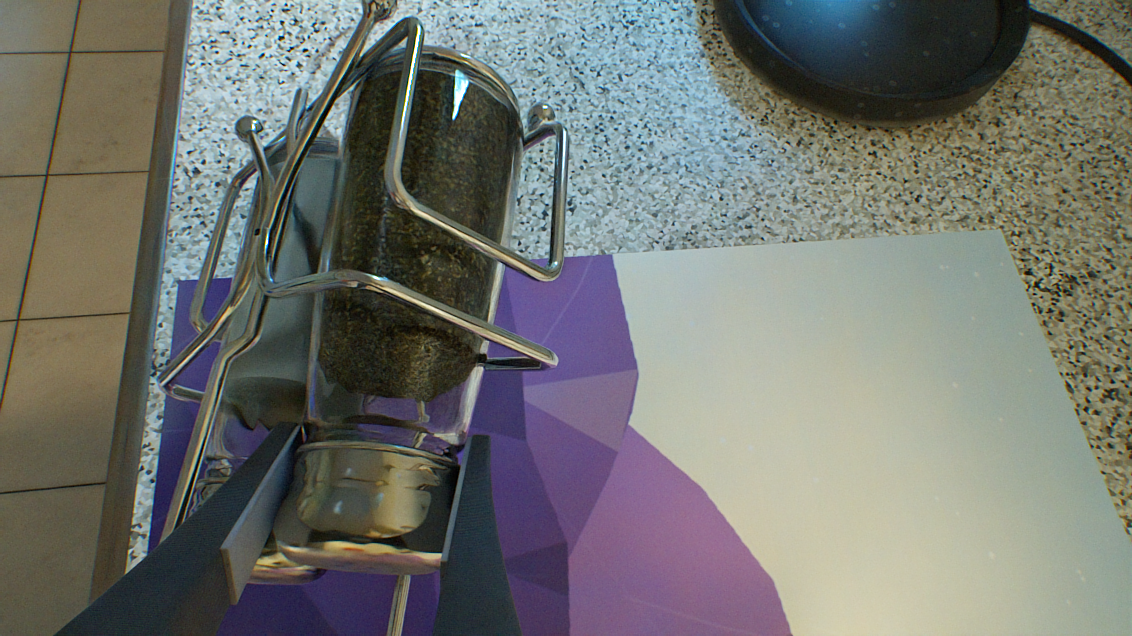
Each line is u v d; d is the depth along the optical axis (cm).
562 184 16.9
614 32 42.6
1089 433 34.6
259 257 15.9
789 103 41.4
